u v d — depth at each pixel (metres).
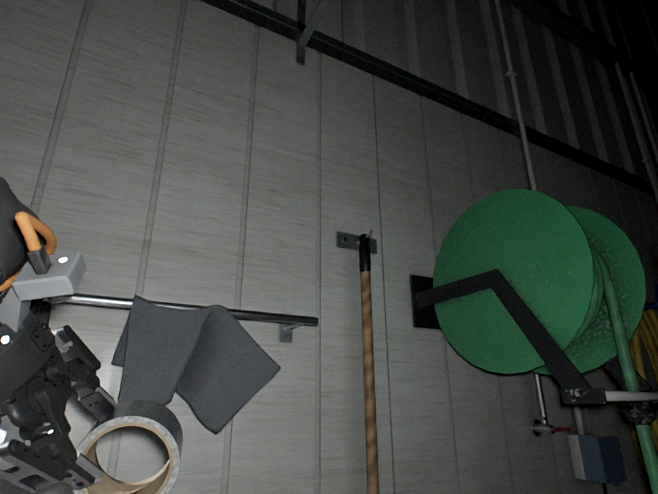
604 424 1.281
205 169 0.885
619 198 1.800
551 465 1.118
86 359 0.401
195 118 0.910
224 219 0.871
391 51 1.458
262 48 1.065
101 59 0.846
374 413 0.851
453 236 0.986
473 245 0.925
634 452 1.311
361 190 1.084
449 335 0.948
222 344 0.663
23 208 0.328
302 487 0.784
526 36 2.020
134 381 0.571
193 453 0.713
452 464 0.964
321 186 1.023
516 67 1.874
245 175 0.932
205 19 1.005
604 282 0.796
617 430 1.303
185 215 0.833
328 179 1.041
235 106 0.971
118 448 0.667
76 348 0.394
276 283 0.885
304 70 1.114
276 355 0.837
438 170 1.261
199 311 0.663
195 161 0.879
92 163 0.776
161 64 0.909
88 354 0.406
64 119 0.775
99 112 0.811
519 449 1.079
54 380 0.349
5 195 0.317
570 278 0.715
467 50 1.711
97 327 0.700
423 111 1.313
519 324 0.778
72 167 0.757
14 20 0.785
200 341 0.669
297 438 0.807
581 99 2.109
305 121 1.062
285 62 1.089
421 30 1.590
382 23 1.482
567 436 1.183
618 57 2.361
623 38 2.782
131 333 0.592
